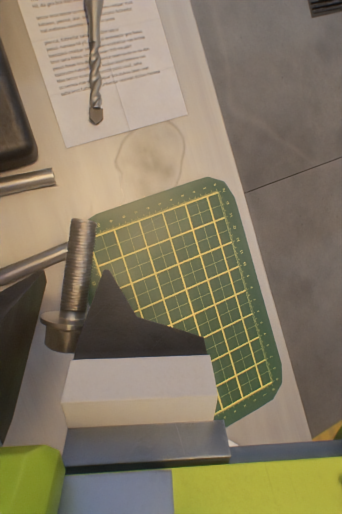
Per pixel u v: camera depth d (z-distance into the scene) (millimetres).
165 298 297
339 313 1396
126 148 288
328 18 1359
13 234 263
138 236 289
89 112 271
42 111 268
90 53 266
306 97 1334
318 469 69
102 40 280
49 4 267
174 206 298
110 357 81
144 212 290
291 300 1327
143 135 292
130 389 71
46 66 267
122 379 73
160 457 69
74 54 273
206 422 76
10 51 261
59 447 276
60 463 53
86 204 279
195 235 304
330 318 1384
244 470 68
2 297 109
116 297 111
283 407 338
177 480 66
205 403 72
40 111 268
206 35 1207
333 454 76
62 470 54
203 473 67
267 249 1292
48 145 270
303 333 1346
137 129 291
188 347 85
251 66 1261
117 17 283
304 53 1328
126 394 70
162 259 296
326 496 65
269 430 333
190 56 304
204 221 307
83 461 68
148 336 88
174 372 75
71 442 71
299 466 69
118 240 284
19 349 108
